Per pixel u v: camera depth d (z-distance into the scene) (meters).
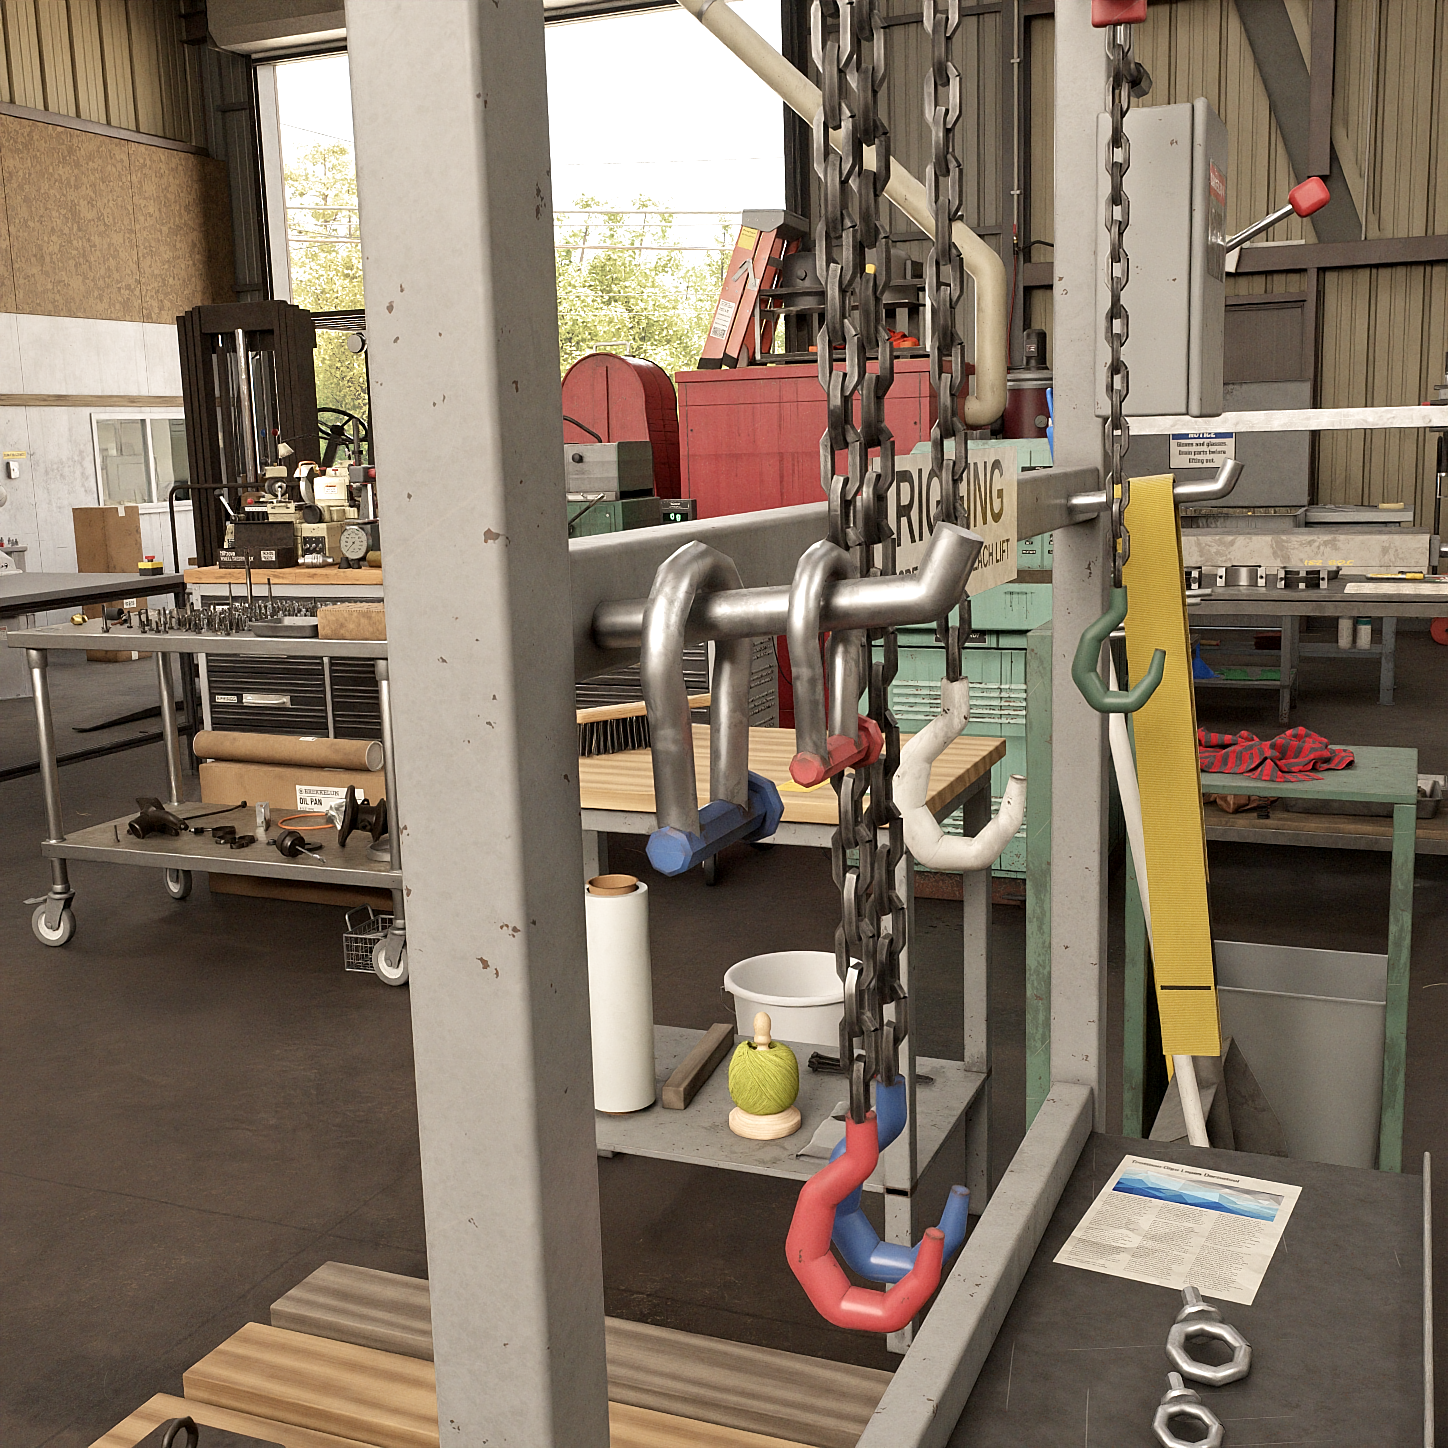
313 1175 3.070
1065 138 1.543
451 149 0.528
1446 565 10.150
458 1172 0.597
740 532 0.750
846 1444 2.011
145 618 4.625
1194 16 10.171
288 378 8.658
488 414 0.539
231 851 4.319
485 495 0.544
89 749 6.333
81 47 11.914
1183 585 1.443
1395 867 2.326
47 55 11.626
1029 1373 1.267
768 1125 2.549
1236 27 10.091
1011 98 10.482
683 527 0.733
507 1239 0.593
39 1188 3.051
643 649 0.578
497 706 0.557
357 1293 2.366
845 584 0.582
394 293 0.545
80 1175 3.101
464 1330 0.608
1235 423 4.855
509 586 0.551
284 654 4.035
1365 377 10.146
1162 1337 1.311
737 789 0.636
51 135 11.414
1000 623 4.410
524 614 0.561
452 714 0.564
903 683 4.616
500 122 0.534
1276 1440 1.175
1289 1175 1.584
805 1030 3.158
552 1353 0.601
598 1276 0.633
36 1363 2.464
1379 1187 1.554
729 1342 2.209
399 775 0.577
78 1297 2.653
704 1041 2.861
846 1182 0.723
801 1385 2.104
